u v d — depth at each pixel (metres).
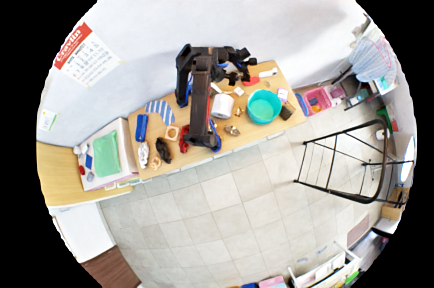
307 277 1.116
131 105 0.883
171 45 0.562
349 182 1.576
